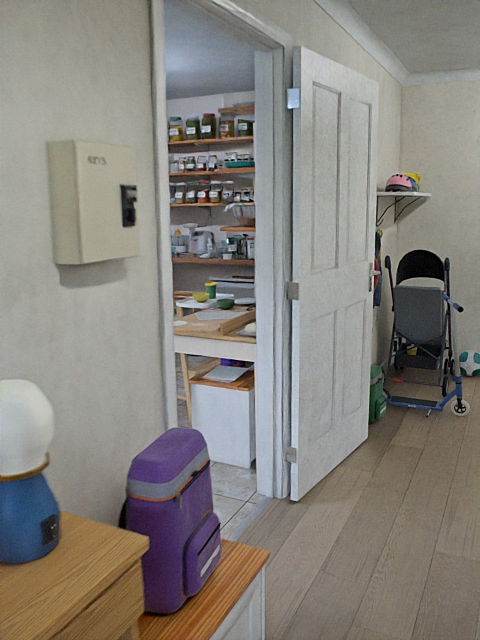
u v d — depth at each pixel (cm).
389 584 204.2
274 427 261.2
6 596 83.1
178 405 393.8
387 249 439.7
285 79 229.2
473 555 219.7
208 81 459.8
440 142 440.6
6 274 112.0
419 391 415.4
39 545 91.4
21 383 90.8
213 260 481.3
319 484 280.1
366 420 327.8
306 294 247.6
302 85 225.9
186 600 134.3
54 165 118.4
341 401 293.4
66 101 122.6
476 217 439.4
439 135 439.9
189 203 518.9
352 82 265.0
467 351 445.4
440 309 400.9
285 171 236.8
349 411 306.0
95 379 139.3
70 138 124.8
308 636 179.7
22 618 78.5
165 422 169.2
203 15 181.6
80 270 131.4
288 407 260.8
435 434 337.8
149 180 152.9
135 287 151.2
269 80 230.0
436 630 180.5
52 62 117.8
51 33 116.8
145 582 125.5
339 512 254.0
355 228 285.9
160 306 162.0
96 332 138.3
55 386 127.0
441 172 444.6
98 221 123.3
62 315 127.3
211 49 362.9
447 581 204.7
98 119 132.5
